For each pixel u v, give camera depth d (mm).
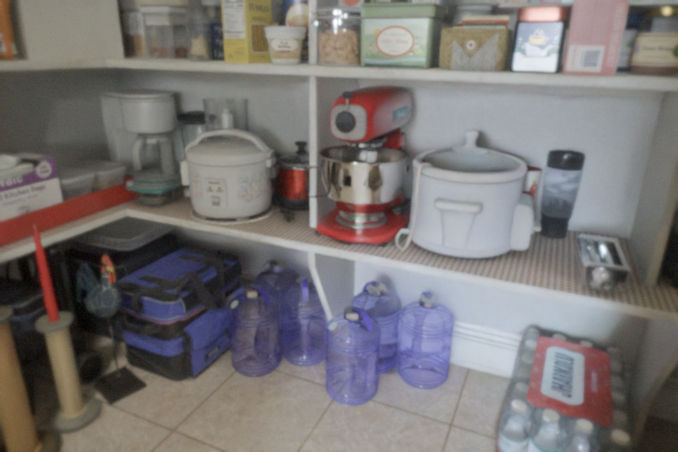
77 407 1282
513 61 900
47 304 1182
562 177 1173
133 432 1262
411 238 1173
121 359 1553
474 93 1296
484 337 1495
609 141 1201
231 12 1113
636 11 1082
